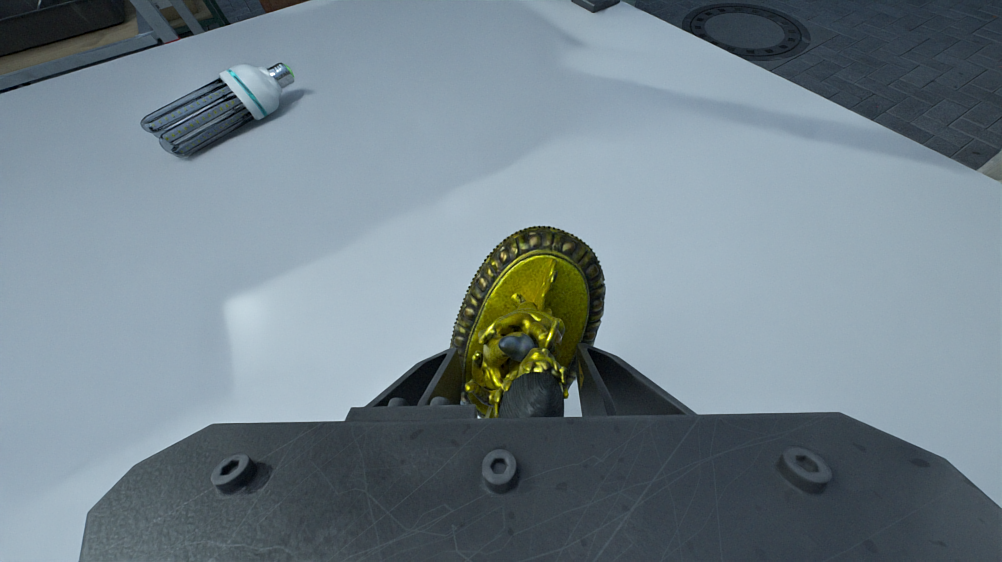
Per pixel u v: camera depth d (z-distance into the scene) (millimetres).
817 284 293
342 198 376
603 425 51
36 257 355
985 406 239
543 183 372
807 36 2073
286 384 272
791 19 2186
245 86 415
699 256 314
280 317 304
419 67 508
